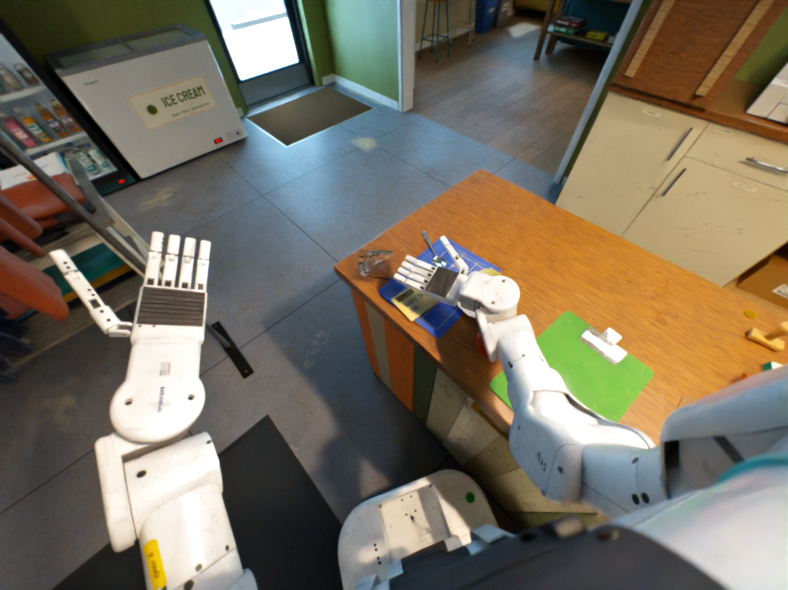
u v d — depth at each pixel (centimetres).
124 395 31.5
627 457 28.9
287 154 299.6
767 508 8.5
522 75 395.6
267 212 249.0
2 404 162.6
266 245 226.9
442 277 72.5
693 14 128.8
